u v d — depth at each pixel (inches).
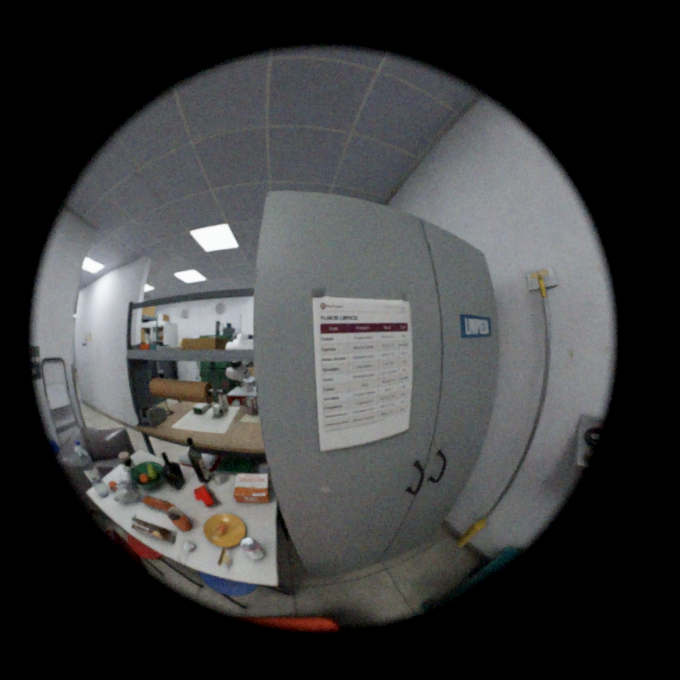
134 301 55.33
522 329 15.19
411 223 13.46
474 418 14.94
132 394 23.22
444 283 13.88
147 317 68.54
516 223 10.97
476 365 14.81
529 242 9.83
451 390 13.73
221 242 74.06
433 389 13.17
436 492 13.90
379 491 12.00
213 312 162.98
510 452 12.64
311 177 41.06
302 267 11.22
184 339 28.66
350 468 11.47
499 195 11.47
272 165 33.40
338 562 10.70
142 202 23.26
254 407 50.70
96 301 42.62
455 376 13.86
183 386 29.72
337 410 11.31
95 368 41.62
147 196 22.46
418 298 13.03
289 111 13.59
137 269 55.11
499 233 15.85
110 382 47.04
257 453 30.13
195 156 19.10
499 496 9.39
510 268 15.93
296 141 24.90
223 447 27.44
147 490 9.67
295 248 11.16
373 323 11.98
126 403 50.63
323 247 11.56
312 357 11.19
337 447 11.10
